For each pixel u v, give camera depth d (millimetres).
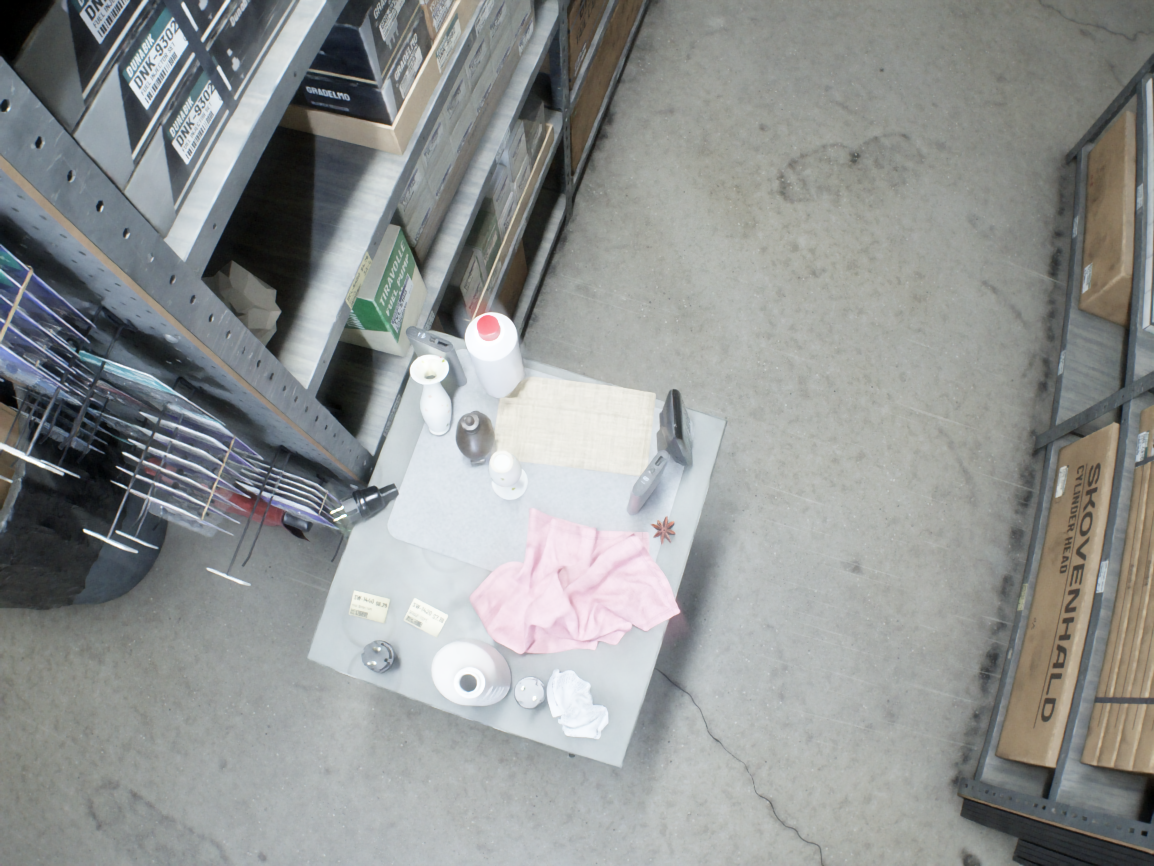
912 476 2039
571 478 1198
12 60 399
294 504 1097
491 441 1155
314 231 970
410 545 1177
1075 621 1623
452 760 1869
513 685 1129
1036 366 2114
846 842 1816
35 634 1927
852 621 1950
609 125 2289
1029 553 1914
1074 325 2038
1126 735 1312
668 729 1889
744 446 2058
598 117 2181
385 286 1095
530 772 1864
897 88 2334
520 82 1395
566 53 1578
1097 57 2395
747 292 2161
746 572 1981
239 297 863
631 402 1225
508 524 1181
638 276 2171
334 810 1835
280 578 1974
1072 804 1412
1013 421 2075
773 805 1842
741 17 2394
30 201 431
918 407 2084
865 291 2164
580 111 1958
